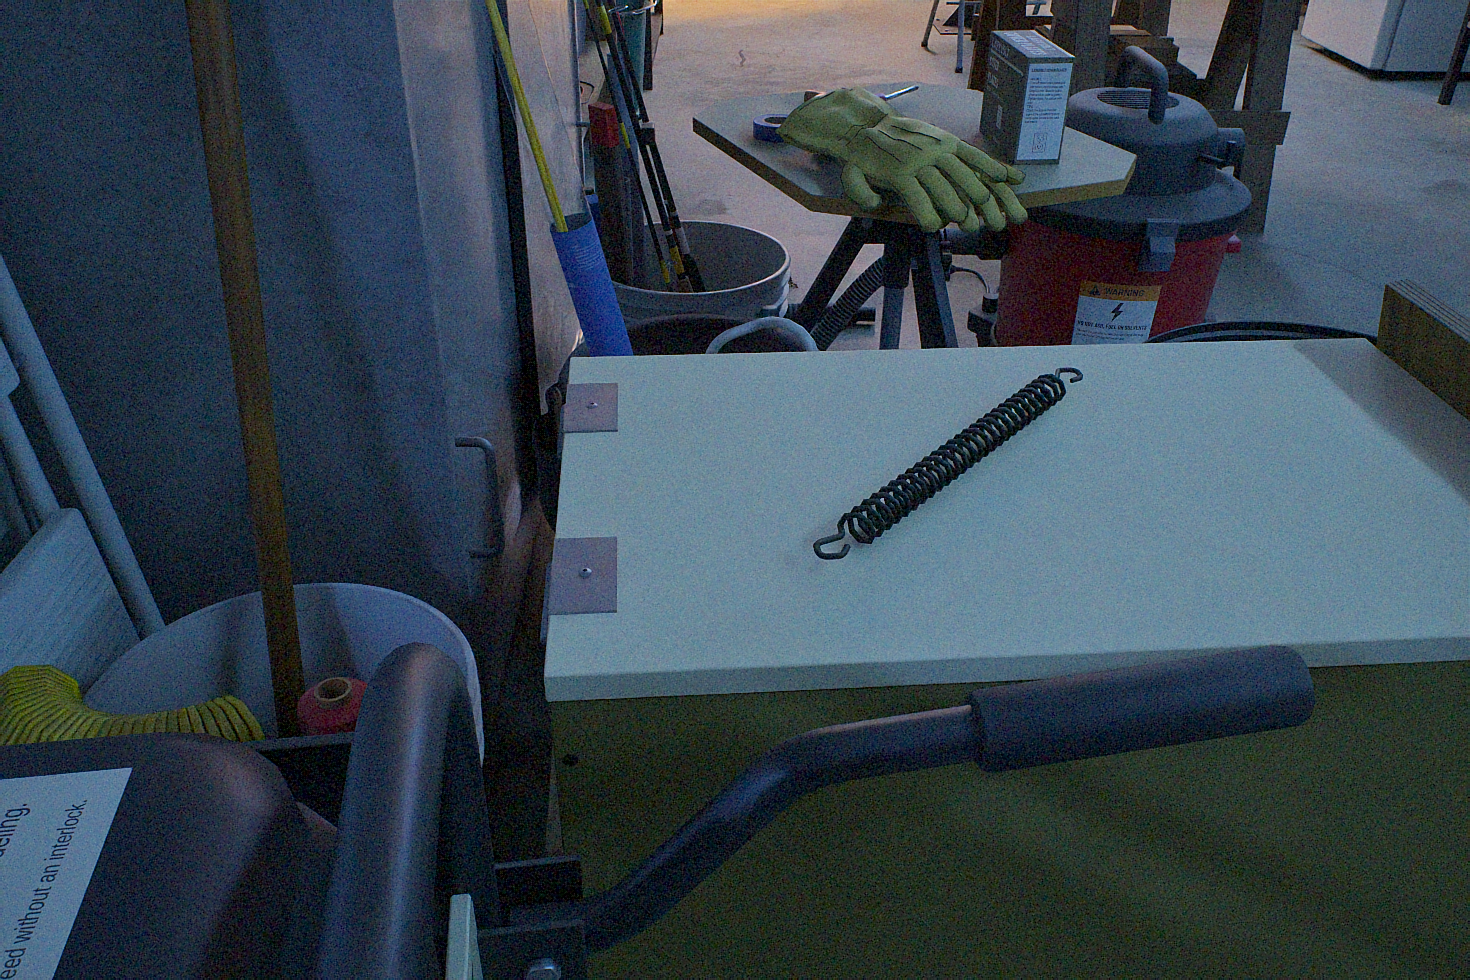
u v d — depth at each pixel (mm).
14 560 971
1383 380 755
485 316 1395
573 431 685
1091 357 779
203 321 1028
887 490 605
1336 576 574
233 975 298
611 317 925
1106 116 1815
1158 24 3560
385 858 285
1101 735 461
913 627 537
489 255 1418
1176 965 651
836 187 1304
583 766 538
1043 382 708
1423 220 3023
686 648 523
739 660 516
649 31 3989
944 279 1504
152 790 338
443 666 366
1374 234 2930
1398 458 671
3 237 987
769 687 519
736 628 535
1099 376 755
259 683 1073
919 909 609
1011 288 1995
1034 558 584
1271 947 650
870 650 523
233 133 891
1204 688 466
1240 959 653
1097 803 578
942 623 539
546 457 1363
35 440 1088
